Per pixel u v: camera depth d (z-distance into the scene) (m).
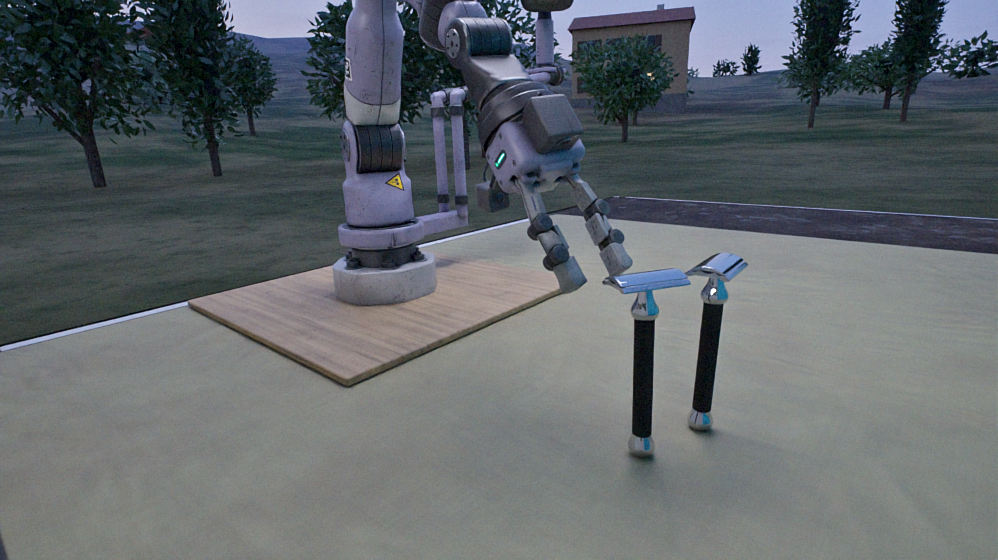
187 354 0.598
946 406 0.432
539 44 0.947
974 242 4.488
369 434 0.425
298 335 0.613
